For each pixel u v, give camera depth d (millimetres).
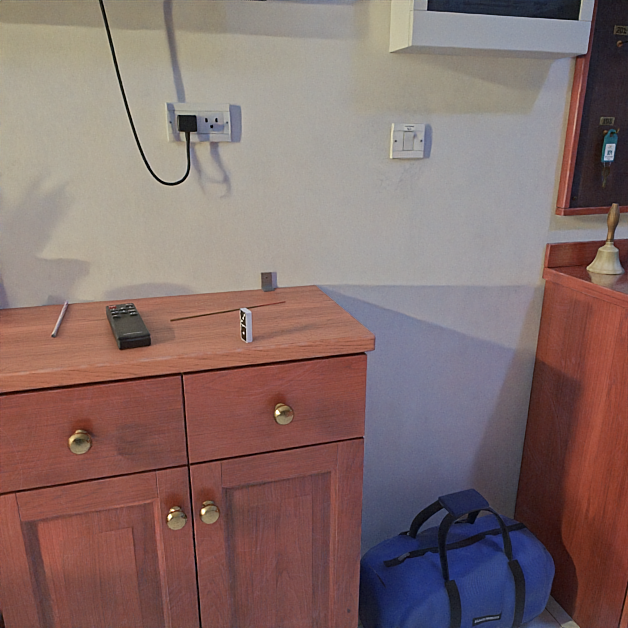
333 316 1019
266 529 981
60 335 923
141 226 1099
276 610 1041
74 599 914
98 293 1113
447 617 1219
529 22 1097
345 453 979
